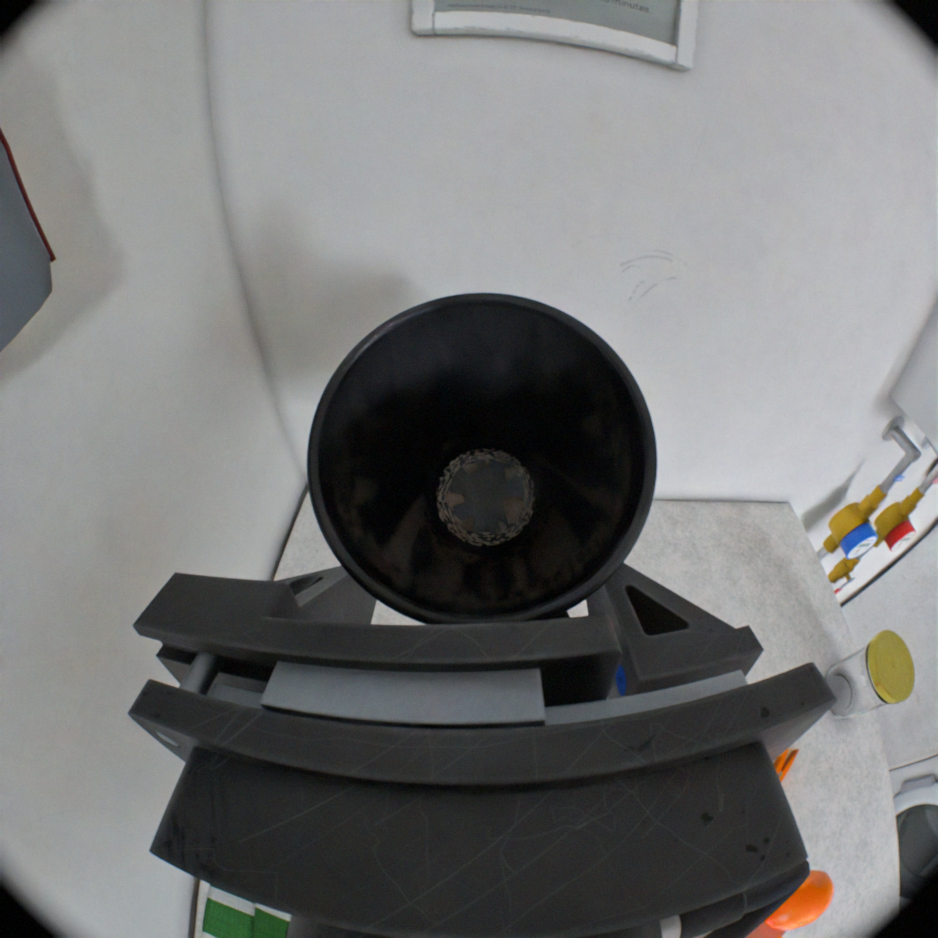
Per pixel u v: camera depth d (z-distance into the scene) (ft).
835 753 0.637
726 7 0.311
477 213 0.800
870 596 2.275
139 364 0.594
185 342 0.734
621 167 0.682
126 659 0.527
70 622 0.403
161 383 0.671
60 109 0.200
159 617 0.172
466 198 0.774
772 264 0.774
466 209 0.794
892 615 1.934
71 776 0.284
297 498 1.468
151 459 0.658
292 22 0.427
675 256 0.821
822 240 0.677
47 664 0.328
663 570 1.246
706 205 0.707
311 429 0.298
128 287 0.519
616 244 0.824
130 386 0.577
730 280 0.837
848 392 1.018
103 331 0.481
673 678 0.205
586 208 0.768
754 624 1.056
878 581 2.210
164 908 0.294
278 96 0.566
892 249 0.600
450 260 0.891
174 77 0.396
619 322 0.979
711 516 1.427
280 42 0.461
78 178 0.311
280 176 0.717
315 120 0.623
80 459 0.460
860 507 1.266
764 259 0.770
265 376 1.149
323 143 0.668
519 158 0.696
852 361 0.924
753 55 0.385
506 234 0.834
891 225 0.549
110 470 0.537
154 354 0.635
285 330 1.041
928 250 0.534
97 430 0.499
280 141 0.651
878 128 0.364
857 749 0.613
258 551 1.151
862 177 0.495
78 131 0.261
